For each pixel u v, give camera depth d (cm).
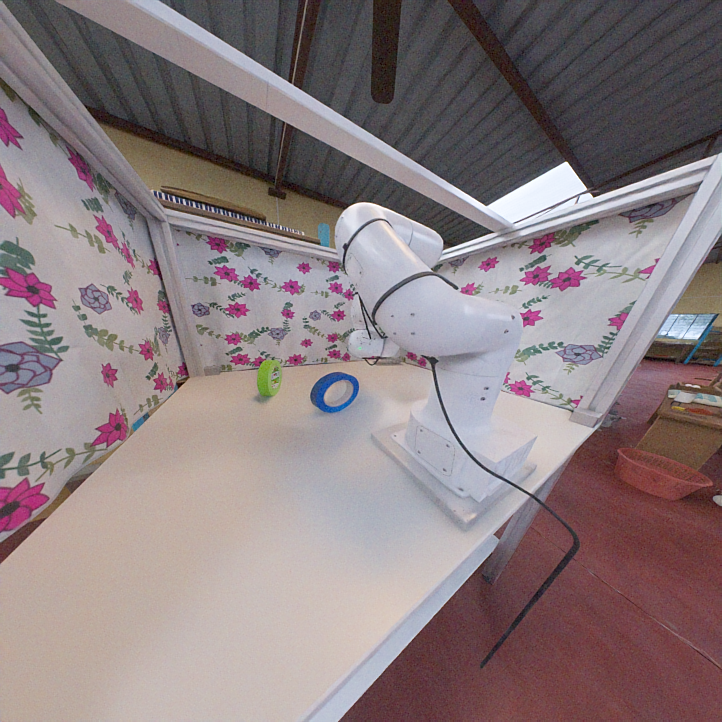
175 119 176.6
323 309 79.9
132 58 139.4
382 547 16.6
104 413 26.4
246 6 117.8
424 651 51.3
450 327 13.9
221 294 60.7
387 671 48.2
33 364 19.8
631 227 36.8
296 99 22.6
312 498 21.0
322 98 161.8
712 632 56.5
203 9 117.5
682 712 44.4
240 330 67.2
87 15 16.7
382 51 86.0
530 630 55.6
